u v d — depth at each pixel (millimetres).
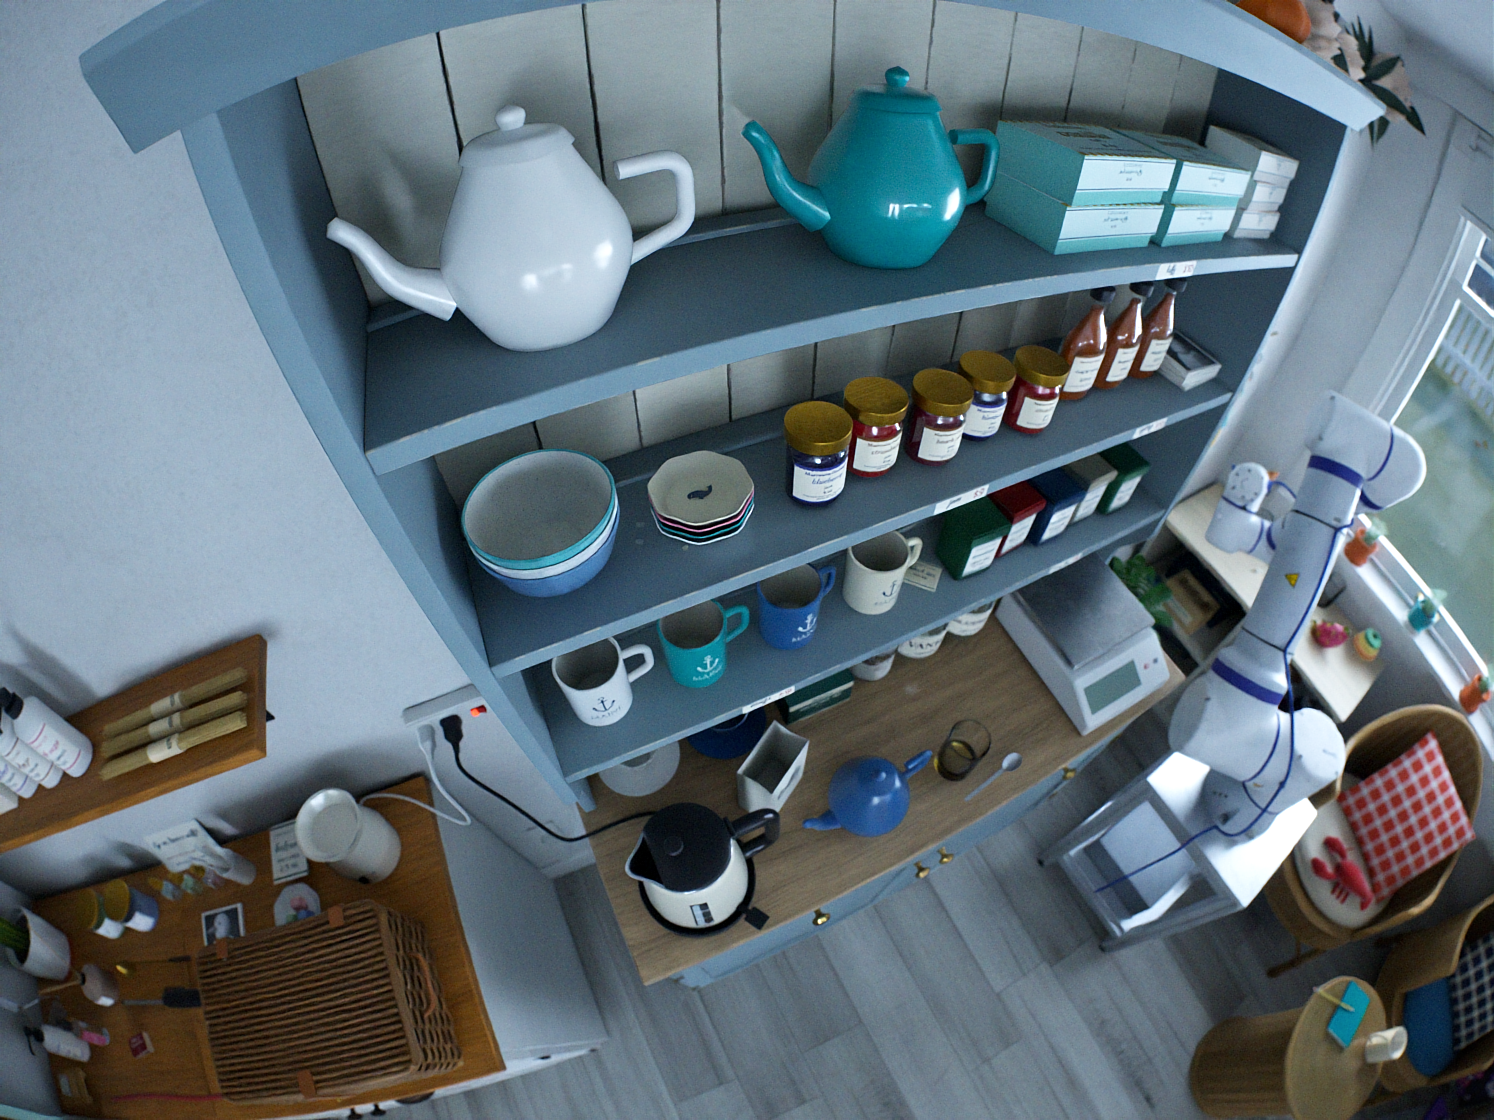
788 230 520
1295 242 617
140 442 441
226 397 466
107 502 454
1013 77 531
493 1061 731
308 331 282
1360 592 1376
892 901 1646
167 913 797
